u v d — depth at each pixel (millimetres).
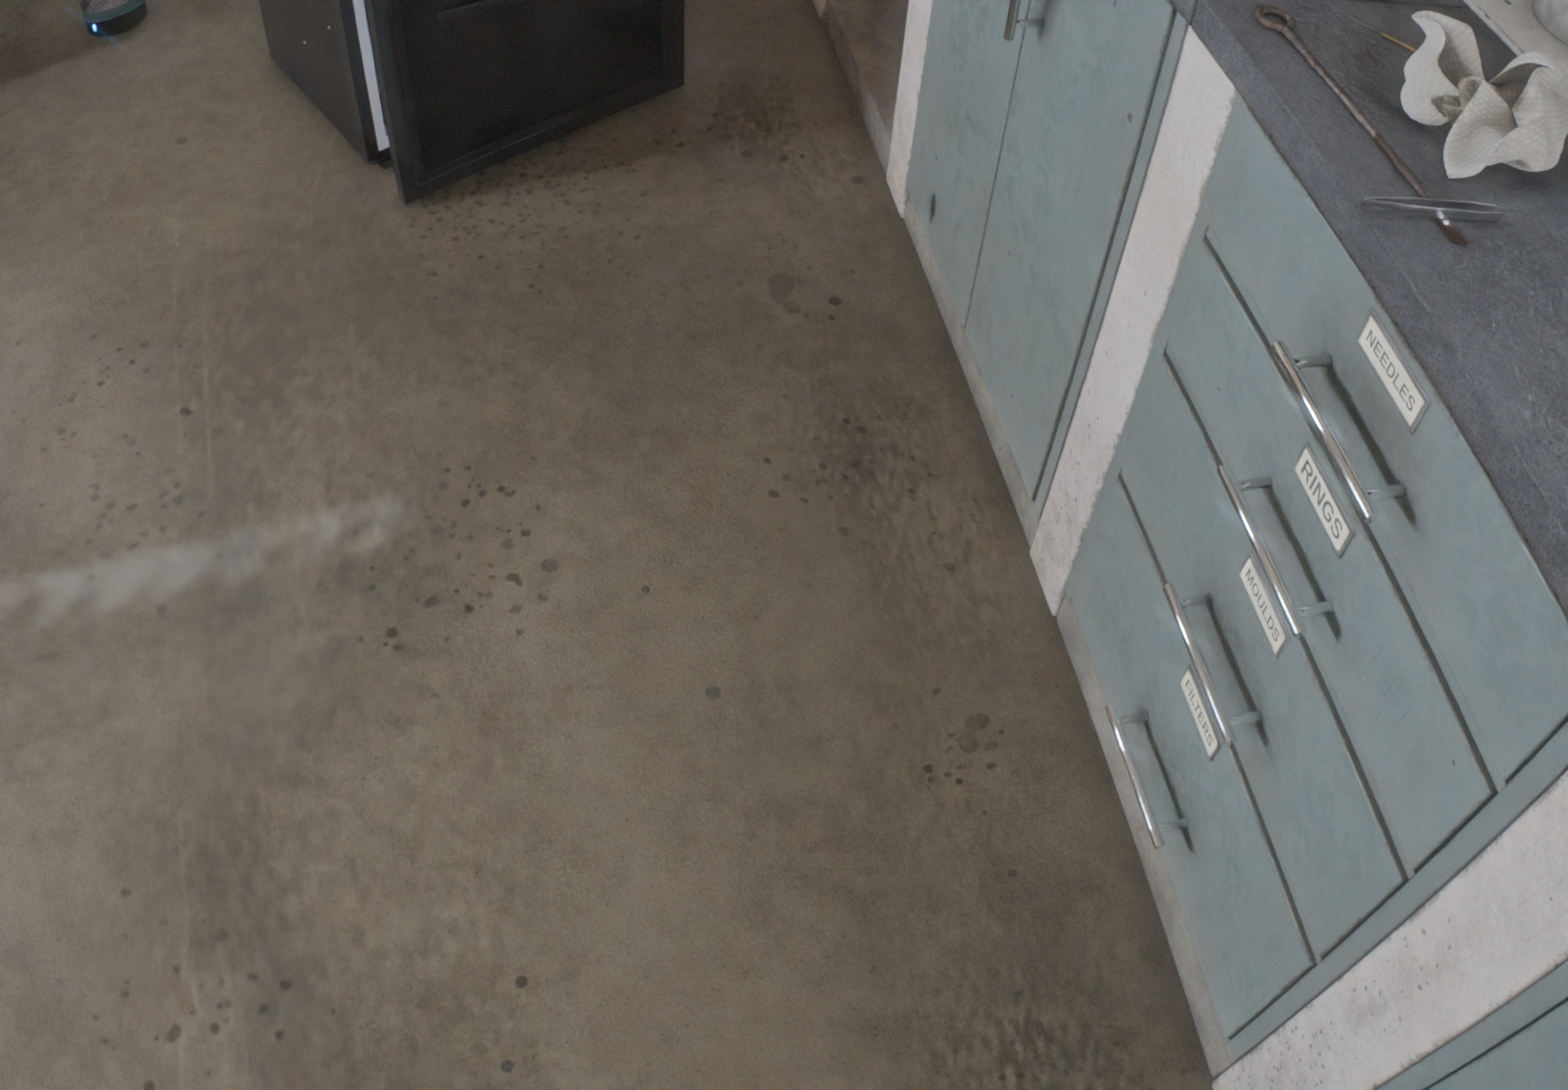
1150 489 1345
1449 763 875
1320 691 1052
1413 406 878
